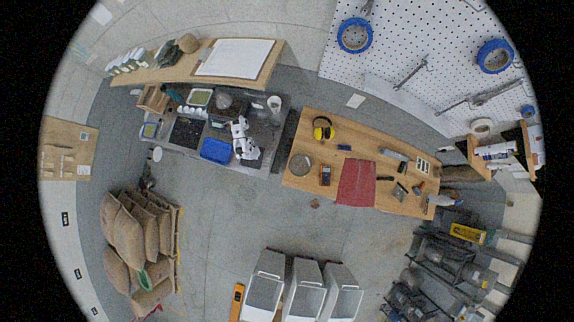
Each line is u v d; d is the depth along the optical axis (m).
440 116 0.382
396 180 0.786
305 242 1.617
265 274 1.054
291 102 0.833
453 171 0.713
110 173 1.003
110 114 0.839
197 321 1.436
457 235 0.875
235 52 0.359
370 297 1.517
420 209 0.767
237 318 1.415
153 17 0.204
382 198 0.777
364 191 0.780
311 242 1.616
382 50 0.279
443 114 0.371
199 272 1.559
